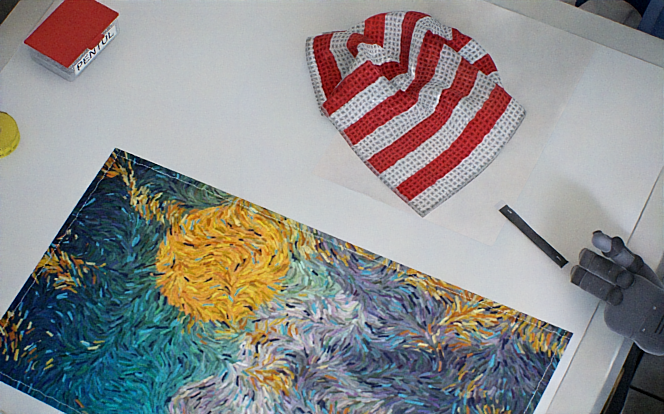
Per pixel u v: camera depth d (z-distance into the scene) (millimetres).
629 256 1576
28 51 1825
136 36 1831
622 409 2491
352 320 1624
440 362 1595
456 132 1732
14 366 1606
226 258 1667
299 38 1821
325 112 1754
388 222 1686
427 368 1592
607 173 1711
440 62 1750
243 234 1682
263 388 1586
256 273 1656
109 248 1678
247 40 1822
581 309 1623
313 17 1837
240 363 1601
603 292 1563
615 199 1693
